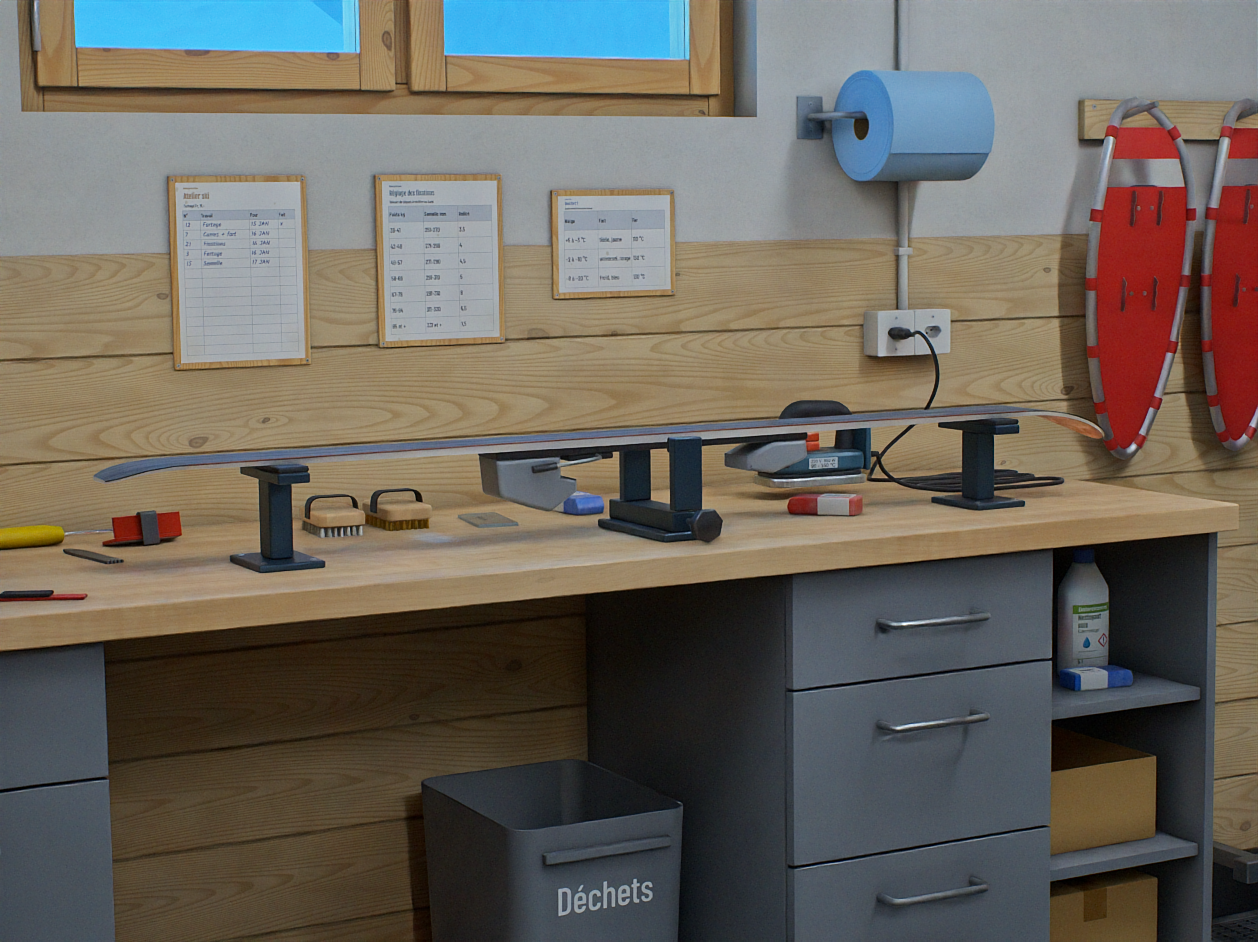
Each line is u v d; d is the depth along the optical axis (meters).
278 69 3.500
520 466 3.168
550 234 3.678
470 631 3.673
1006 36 4.050
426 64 3.609
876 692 3.288
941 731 3.347
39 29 3.323
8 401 3.303
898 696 3.307
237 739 3.509
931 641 3.324
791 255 3.884
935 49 3.984
